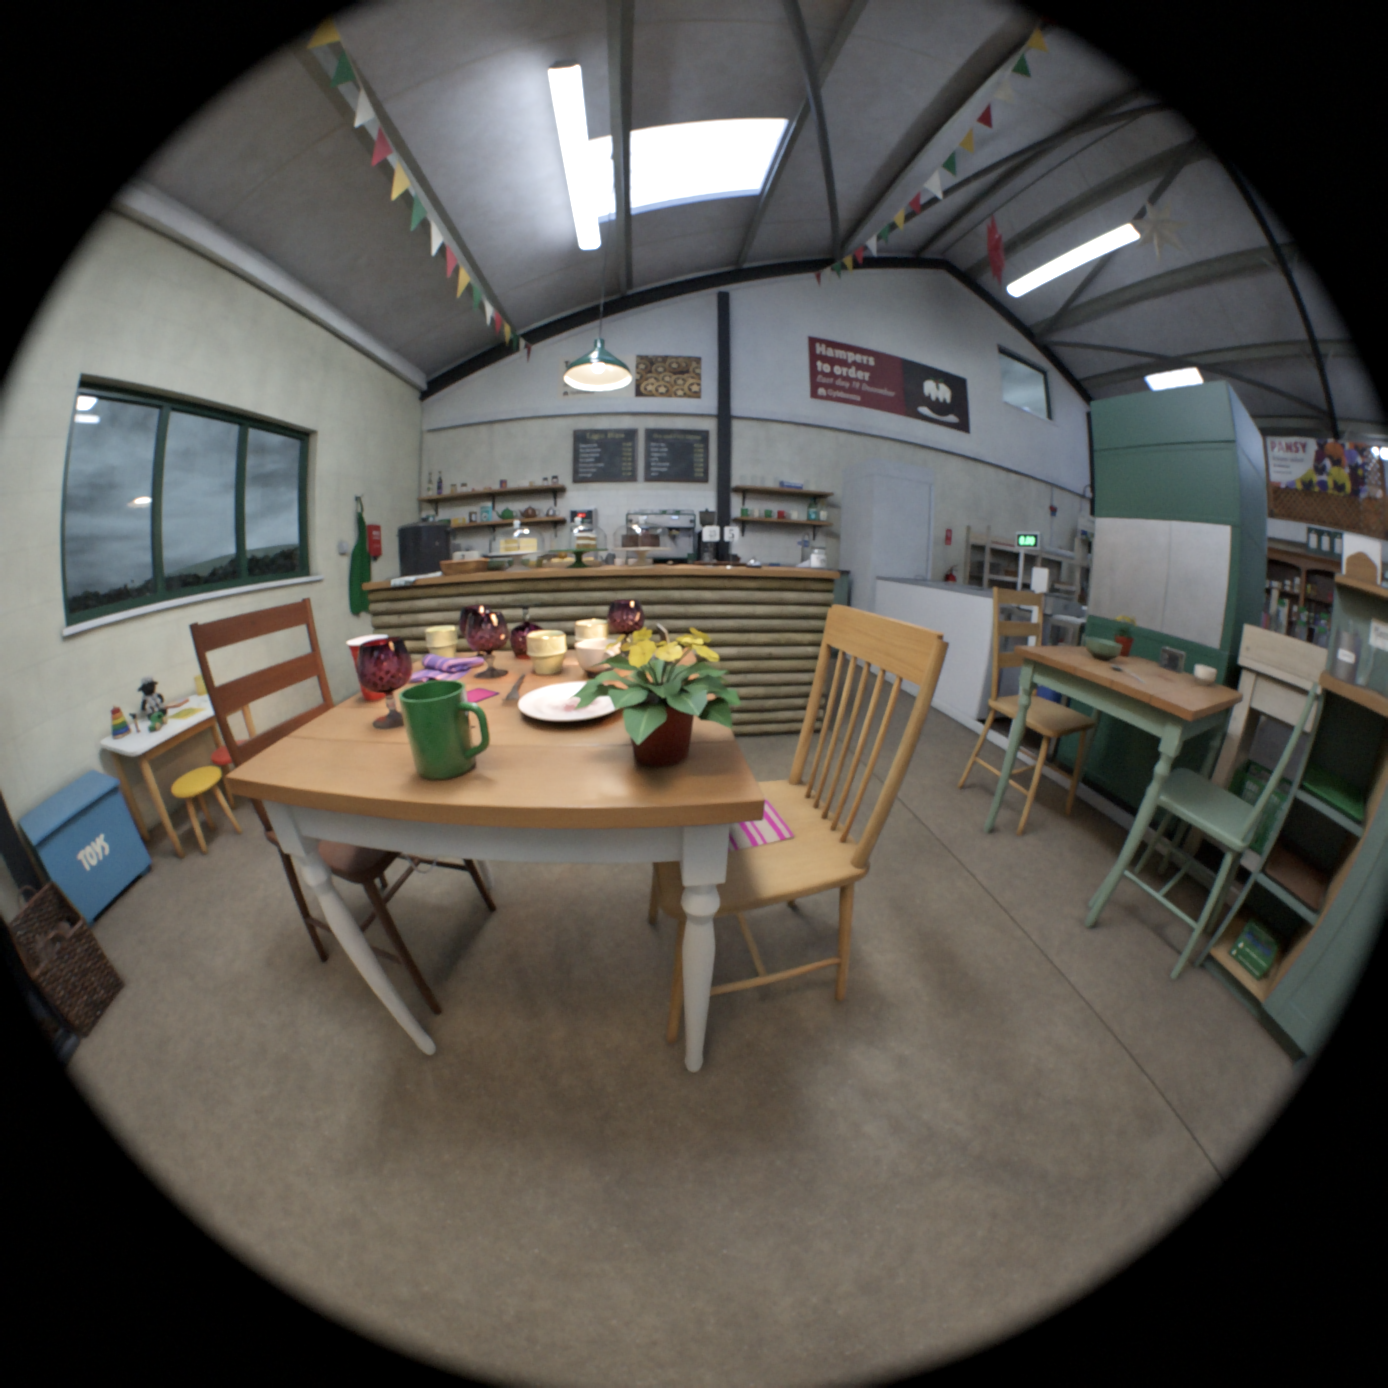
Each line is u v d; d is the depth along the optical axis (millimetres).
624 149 1453
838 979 765
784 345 3738
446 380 3411
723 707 432
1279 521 1502
